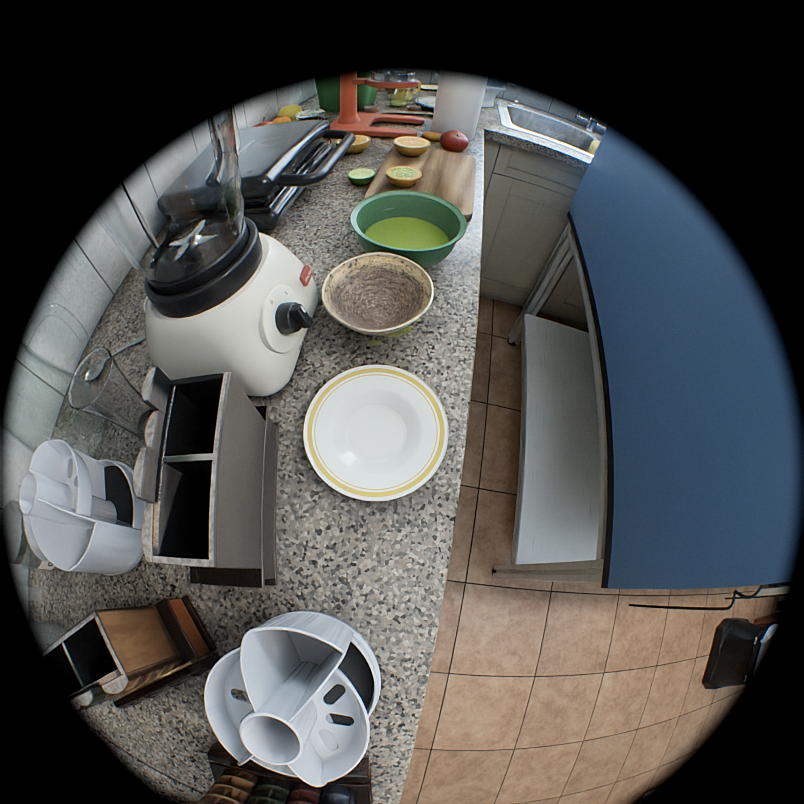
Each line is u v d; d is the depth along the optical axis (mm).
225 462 231
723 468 299
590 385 1192
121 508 331
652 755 1041
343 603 345
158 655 236
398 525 367
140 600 323
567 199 841
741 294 237
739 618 1195
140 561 334
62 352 339
